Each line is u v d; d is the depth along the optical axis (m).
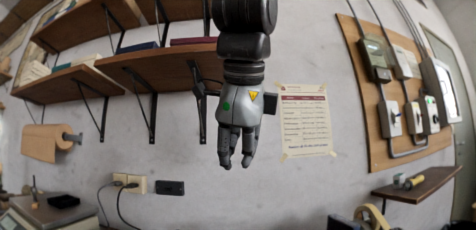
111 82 0.505
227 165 0.279
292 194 0.537
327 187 0.542
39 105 0.567
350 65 0.649
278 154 0.565
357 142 0.578
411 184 0.376
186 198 0.527
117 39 0.654
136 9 0.607
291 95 0.608
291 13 0.697
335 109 0.603
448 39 0.870
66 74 0.355
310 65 0.639
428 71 0.590
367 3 0.768
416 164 0.558
